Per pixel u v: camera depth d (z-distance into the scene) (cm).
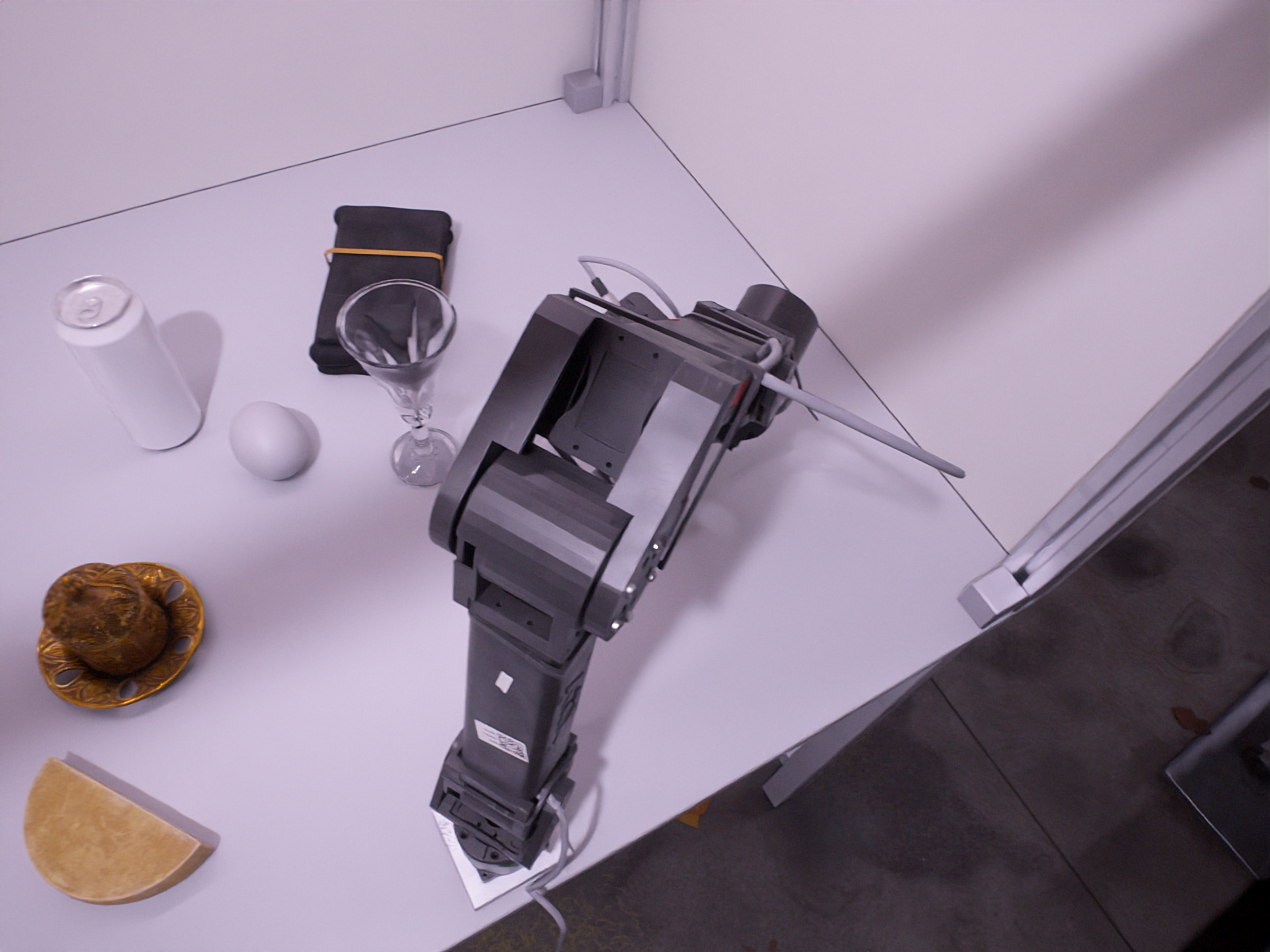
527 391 33.9
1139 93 54.4
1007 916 150.4
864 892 150.1
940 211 73.3
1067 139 60.2
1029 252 66.8
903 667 75.0
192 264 90.4
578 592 33.0
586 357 36.1
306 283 90.7
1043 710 171.6
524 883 62.4
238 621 70.8
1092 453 68.9
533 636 36.5
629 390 35.1
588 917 143.5
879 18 70.8
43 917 58.2
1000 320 72.1
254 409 74.5
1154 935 151.1
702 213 102.9
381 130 102.2
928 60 68.1
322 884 61.3
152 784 63.5
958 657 175.8
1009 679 174.4
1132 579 190.2
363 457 80.3
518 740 45.4
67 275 87.9
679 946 142.6
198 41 83.8
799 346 63.2
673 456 32.8
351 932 59.9
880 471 85.8
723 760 69.1
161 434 76.0
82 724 65.2
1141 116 54.9
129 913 59.0
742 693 72.2
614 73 108.0
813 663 74.3
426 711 68.6
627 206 102.2
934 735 166.5
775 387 34.6
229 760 65.0
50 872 57.4
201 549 73.7
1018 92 62.2
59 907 58.6
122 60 81.6
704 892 147.4
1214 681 179.0
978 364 76.3
